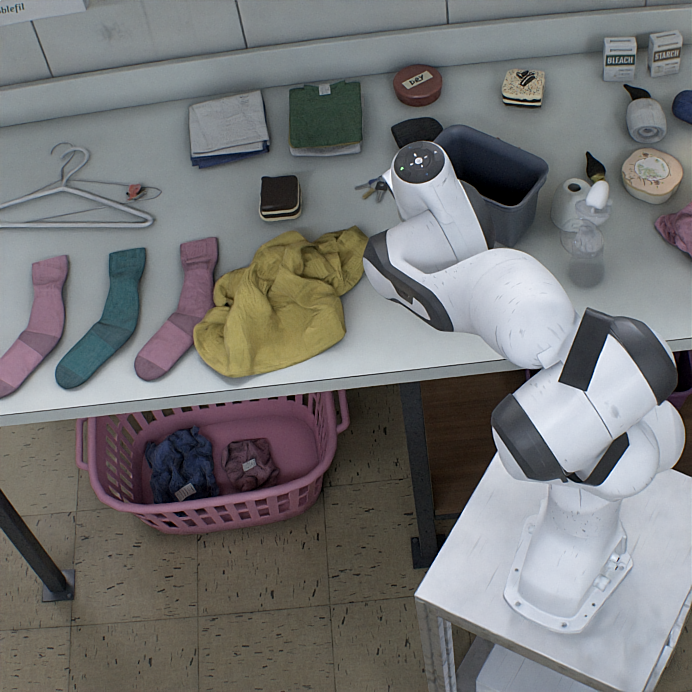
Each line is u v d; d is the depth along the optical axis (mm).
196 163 2348
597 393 1270
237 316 2047
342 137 2292
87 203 2325
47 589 2803
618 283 2078
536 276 1338
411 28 2374
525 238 2156
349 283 2121
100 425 2790
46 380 2092
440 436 2679
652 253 2107
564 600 1794
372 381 2043
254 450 2901
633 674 1771
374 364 2036
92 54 2371
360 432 2966
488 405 2711
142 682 2650
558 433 1276
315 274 2088
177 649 2689
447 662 2159
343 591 2730
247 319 2051
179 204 2295
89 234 2277
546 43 2395
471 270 1410
